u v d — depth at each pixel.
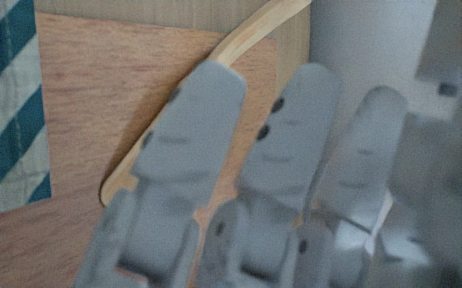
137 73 0.150
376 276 0.057
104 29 0.135
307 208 0.348
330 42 0.312
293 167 0.075
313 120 0.078
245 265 0.072
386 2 0.285
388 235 0.065
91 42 0.131
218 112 0.066
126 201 0.061
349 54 0.305
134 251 0.060
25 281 0.121
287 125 0.076
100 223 0.067
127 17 0.147
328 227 0.084
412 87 0.286
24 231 0.119
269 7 0.183
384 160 0.087
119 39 0.141
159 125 0.066
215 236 0.074
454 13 0.051
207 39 0.185
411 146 0.056
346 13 0.301
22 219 0.118
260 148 0.076
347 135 0.090
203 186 0.065
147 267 0.061
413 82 0.285
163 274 0.063
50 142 0.123
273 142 0.075
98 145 0.138
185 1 0.173
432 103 0.281
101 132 0.139
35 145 0.117
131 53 0.147
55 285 0.130
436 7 0.068
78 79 0.129
